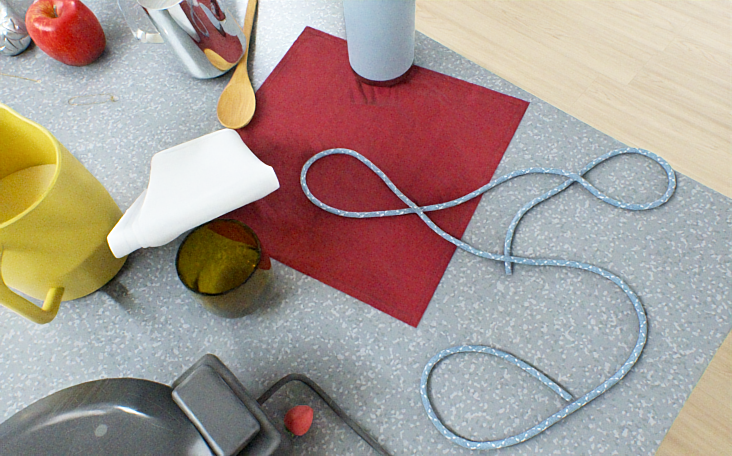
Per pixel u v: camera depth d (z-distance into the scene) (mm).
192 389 457
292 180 666
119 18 801
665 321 573
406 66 704
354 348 571
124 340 586
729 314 574
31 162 596
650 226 621
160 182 515
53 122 721
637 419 532
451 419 537
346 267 611
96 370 573
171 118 718
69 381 570
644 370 552
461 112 702
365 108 712
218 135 643
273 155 684
